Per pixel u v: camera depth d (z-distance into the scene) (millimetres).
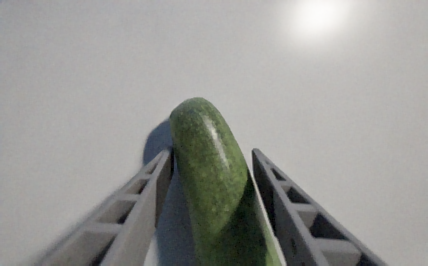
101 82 156
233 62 161
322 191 120
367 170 125
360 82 151
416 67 155
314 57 161
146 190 76
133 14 187
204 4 190
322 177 124
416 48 163
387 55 161
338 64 158
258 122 140
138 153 133
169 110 145
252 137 135
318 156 129
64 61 166
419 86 148
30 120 144
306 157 129
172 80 156
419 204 116
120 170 128
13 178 128
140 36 175
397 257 106
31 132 141
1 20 188
